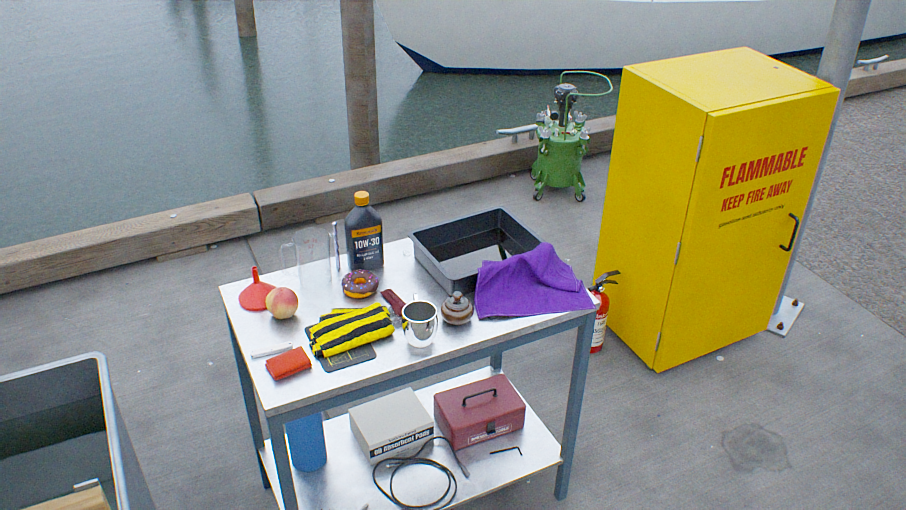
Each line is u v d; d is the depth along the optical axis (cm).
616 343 304.0
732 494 240.5
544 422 267.6
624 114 261.8
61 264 324.6
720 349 301.0
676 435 262.4
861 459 251.9
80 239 329.7
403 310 175.2
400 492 217.2
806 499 238.2
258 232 371.0
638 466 250.7
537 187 395.5
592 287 284.1
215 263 348.1
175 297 325.9
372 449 222.0
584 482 245.1
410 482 220.3
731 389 281.7
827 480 244.6
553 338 306.3
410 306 178.5
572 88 373.8
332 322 180.6
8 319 310.8
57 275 326.3
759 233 264.7
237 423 264.9
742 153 237.0
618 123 266.2
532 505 237.3
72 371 190.3
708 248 254.9
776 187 255.2
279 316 183.5
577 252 359.1
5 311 315.3
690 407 273.9
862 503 236.2
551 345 302.7
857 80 518.6
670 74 250.5
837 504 236.2
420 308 180.1
